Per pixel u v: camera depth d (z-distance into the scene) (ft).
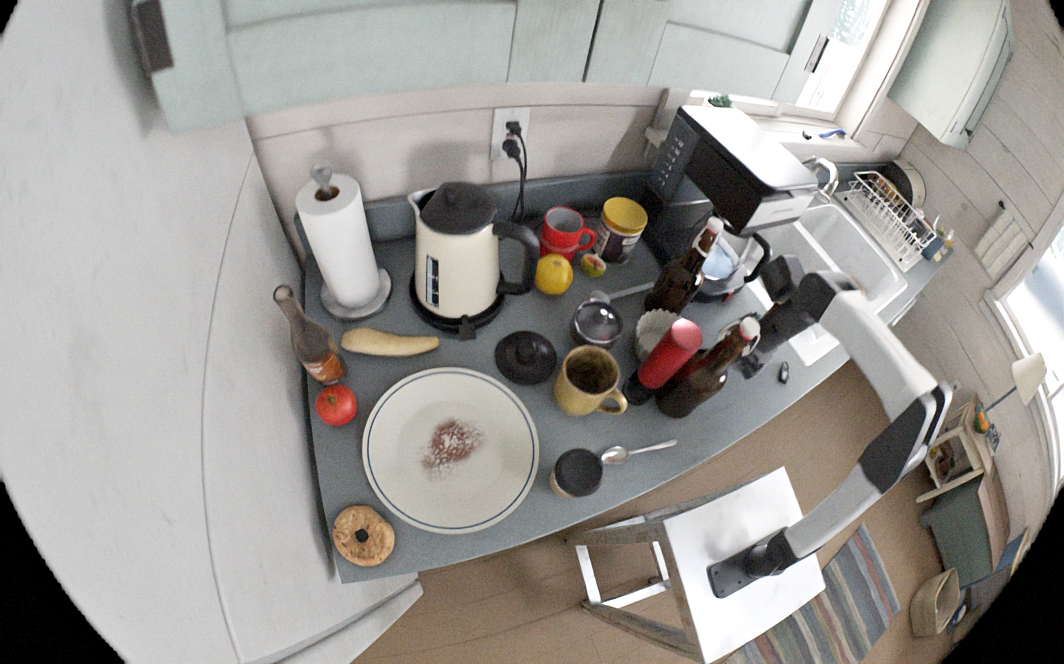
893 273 3.307
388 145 2.098
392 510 1.405
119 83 0.521
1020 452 2.227
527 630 2.957
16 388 0.164
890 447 0.900
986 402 3.388
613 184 2.940
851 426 5.039
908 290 3.143
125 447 0.431
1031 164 2.349
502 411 1.855
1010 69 2.237
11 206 0.199
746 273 2.659
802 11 1.068
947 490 3.255
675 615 3.122
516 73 0.964
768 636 2.748
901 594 2.639
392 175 2.264
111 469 0.360
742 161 1.892
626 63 1.045
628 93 2.403
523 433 1.776
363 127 1.949
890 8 2.702
